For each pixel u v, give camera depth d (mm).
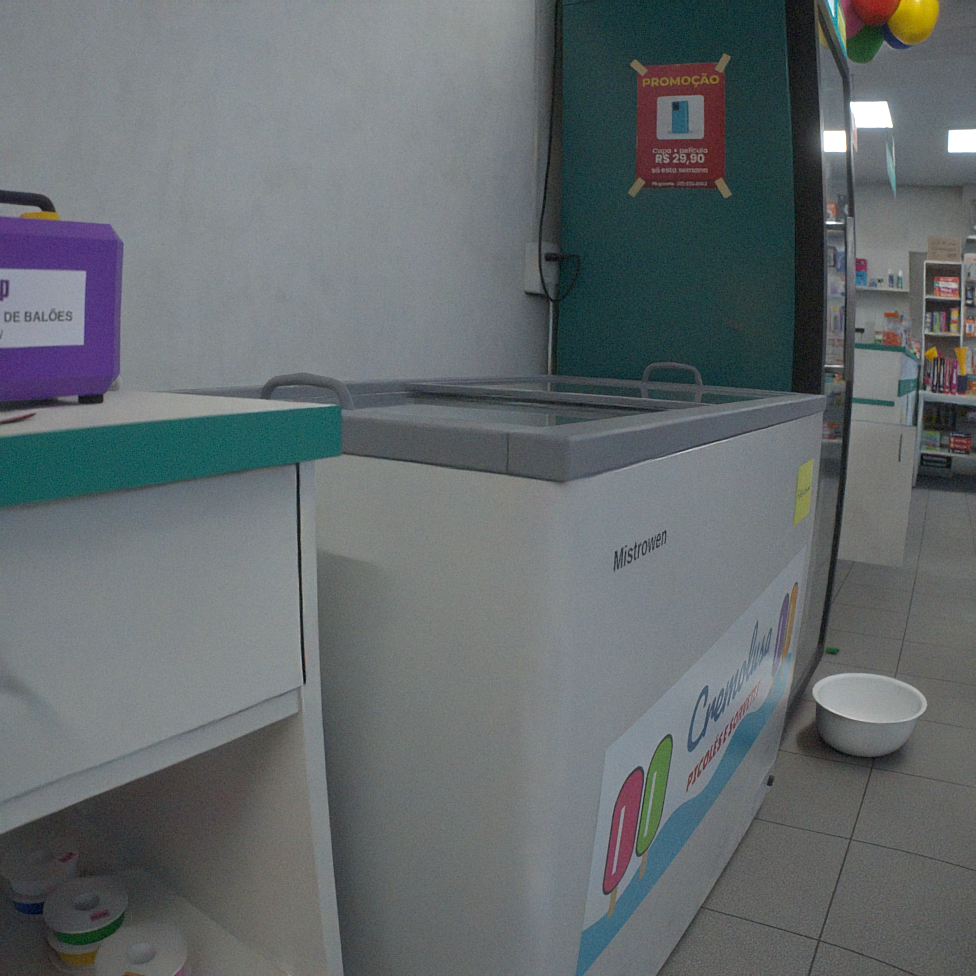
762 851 1359
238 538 435
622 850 723
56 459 311
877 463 3205
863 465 3244
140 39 882
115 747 369
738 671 1022
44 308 407
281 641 470
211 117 1008
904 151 5740
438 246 1490
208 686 423
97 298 438
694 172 1575
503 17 1576
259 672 456
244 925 588
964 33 3511
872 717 1866
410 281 1433
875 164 6313
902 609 2826
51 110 800
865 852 1311
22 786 320
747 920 1153
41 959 543
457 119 1488
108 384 460
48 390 424
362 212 1303
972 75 4002
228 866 583
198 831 601
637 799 733
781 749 1784
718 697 946
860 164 6407
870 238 7168
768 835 1414
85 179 860
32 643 326
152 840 658
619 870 728
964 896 1158
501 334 1709
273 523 457
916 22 2426
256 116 1076
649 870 824
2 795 311
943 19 3388
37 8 762
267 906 560
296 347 1219
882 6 2410
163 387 1017
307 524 481
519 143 1687
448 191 1494
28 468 299
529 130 1716
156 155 944
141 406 438
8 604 314
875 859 1284
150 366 994
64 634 341
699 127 1551
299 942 544
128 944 522
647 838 789
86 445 324
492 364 1692
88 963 540
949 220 6654
